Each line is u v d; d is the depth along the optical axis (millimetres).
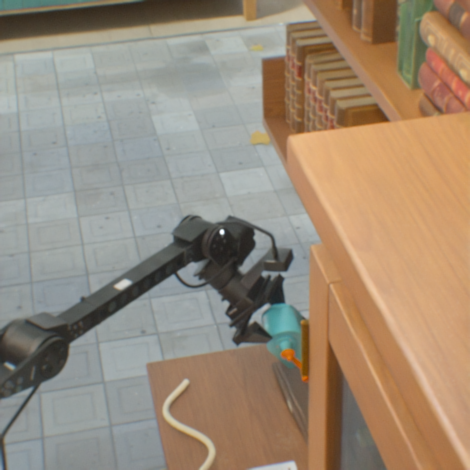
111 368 3326
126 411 3158
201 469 1848
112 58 5373
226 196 4197
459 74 972
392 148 686
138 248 3903
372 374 619
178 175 4344
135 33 5643
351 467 824
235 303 1814
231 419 1967
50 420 3137
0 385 1390
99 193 4245
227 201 4157
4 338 1470
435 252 584
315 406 789
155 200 4182
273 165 4394
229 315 1814
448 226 606
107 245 3920
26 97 5022
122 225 4036
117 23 5770
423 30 1049
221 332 3461
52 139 4648
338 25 1332
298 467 1859
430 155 676
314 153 684
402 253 584
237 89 5020
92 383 3269
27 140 4648
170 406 2002
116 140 4627
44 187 4296
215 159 4448
